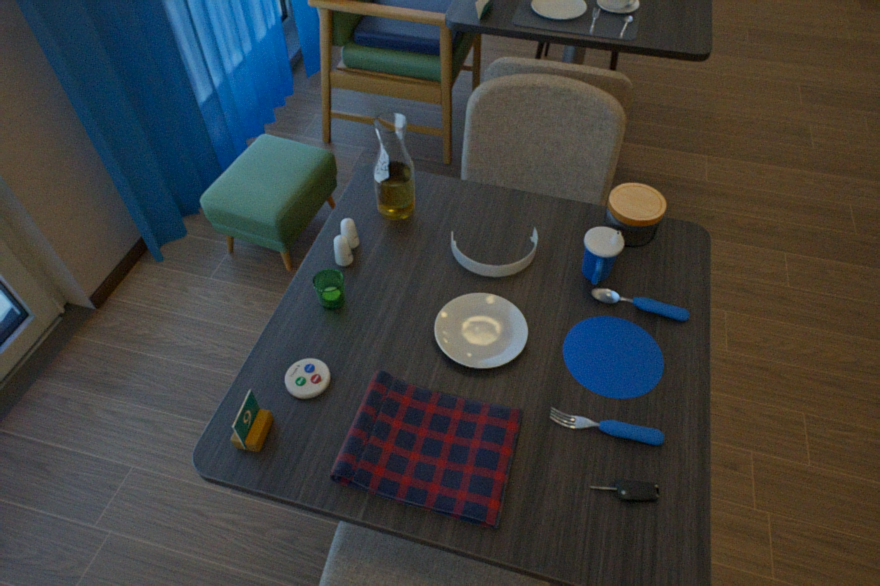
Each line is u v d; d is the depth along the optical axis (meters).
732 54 3.435
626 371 1.223
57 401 2.025
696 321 1.307
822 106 3.116
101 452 1.912
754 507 1.813
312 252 1.429
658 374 1.219
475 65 3.018
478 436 1.108
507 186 1.899
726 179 2.757
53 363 2.119
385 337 1.275
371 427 1.109
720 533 1.765
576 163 1.800
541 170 1.847
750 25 3.641
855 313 2.276
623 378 1.213
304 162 2.347
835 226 2.567
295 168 2.322
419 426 1.129
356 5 2.368
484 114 1.772
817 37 3.549
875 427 1.982
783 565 1.712
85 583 1.674
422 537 1.017
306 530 1.762
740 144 2.919
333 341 1.268
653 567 0.991
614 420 1.133
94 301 2.239
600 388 1.198
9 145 1.801
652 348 1.259
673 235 1.471
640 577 0.981
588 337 1.275
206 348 2.160
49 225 1.994
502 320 1.297
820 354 2.159
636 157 2.856
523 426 1.147
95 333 2.200
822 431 1.971
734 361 2.137
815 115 3.067
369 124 3.011
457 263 1.410
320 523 1.774
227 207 2.206
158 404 2.019
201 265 2.410
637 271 1.397
